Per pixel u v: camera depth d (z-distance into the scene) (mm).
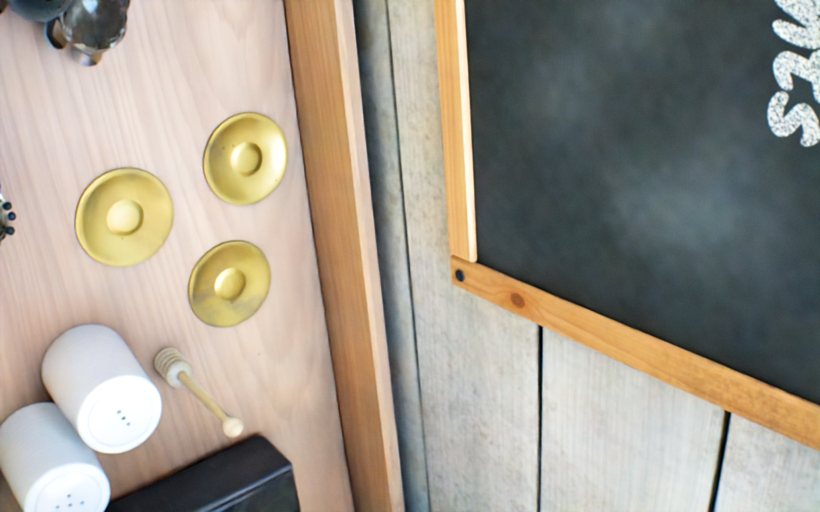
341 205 522
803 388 293
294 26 502
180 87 472
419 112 460
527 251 407
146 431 430
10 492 451
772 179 280
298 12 493
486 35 383
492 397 488
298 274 571
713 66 287
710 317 322
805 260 278
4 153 407
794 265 282
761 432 325
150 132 466
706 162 303
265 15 500
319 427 623
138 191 468
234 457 544
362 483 641
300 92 522
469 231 434
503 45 376
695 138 304
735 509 349
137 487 517
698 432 356
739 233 299
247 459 541
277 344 573
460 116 410
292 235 558
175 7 456
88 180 445
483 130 407
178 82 470
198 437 543
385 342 552
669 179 320
